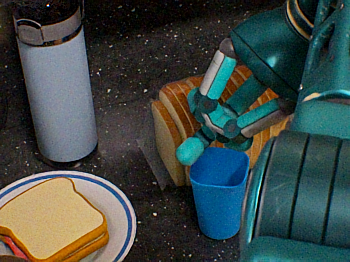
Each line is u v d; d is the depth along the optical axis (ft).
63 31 2.864
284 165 1.279
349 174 1.256
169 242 2.986
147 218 3.087
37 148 3.433
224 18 3.536
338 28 1.652
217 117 2.243
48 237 2.839
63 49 2.908
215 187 2.751
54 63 2.931
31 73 2.985
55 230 2.864
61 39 2.877
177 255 2.935
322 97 1.566
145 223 3.067
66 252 2.801
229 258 2.914
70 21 2.867
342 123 1.470
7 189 3.150
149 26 3.436
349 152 1.295
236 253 2.931
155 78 3.631
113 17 3.348
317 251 1.192
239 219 2.933
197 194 2.818
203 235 3.008
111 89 3.591
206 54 3.635
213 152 2.918
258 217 1.260
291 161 1.284
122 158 3.363
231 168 2.948
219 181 2.999
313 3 1.998
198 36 3.555
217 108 2.237
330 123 1.472
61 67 2.952
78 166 3.316
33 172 3.315
